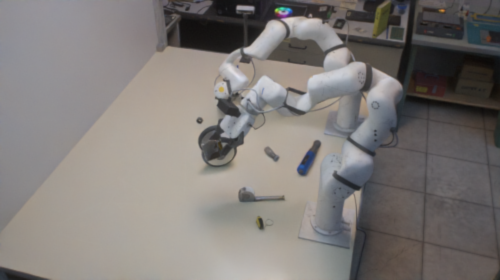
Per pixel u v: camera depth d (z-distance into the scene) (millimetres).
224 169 2003
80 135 2146
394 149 3341
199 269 1620
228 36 4088
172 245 1697
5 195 1733
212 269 1620
